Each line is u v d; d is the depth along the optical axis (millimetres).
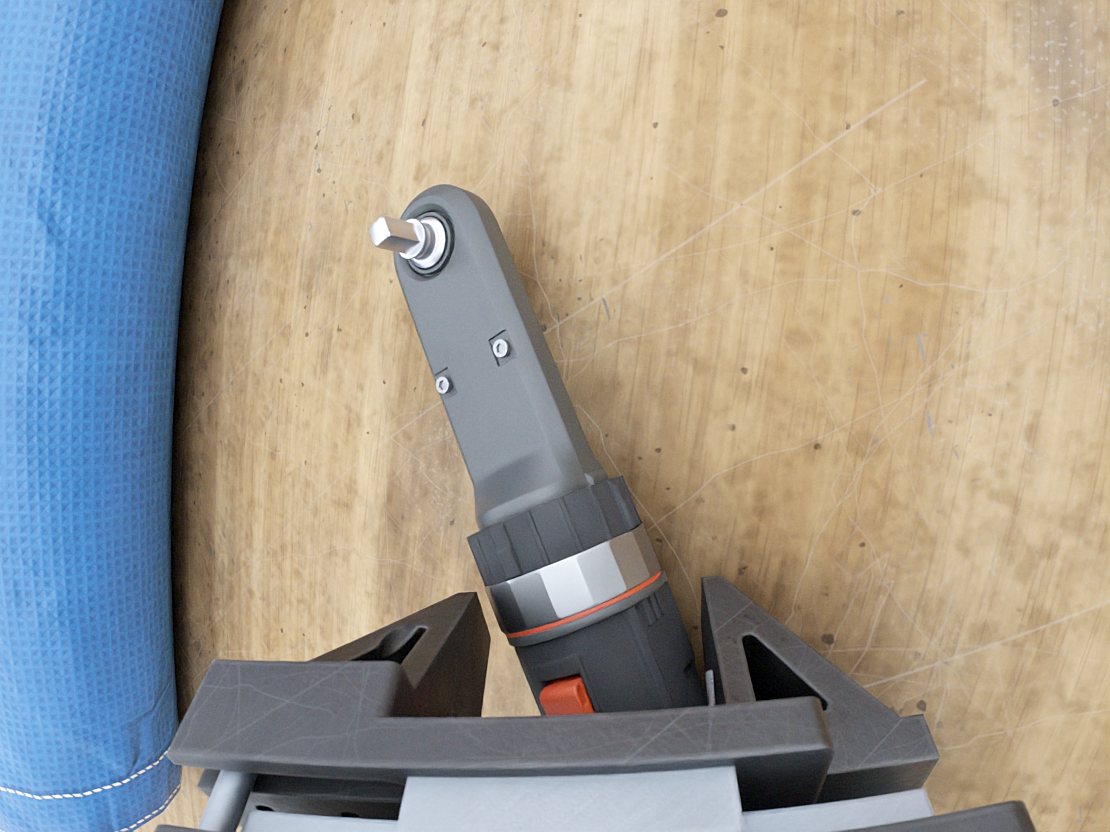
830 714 93
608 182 144
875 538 118
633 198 141
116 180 185
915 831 55
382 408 187
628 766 68
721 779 67
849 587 121
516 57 155
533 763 69
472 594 128
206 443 245
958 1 101
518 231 158
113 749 218
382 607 193
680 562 140
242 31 224
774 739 67
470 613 123
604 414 148
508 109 157
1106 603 95
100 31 167
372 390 189
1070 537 99
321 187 198
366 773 72
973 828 54
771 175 124
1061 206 96
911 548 114
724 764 68
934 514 112
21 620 189
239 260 226
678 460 139
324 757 72
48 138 166
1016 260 101
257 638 235
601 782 68
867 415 117
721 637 111
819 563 124
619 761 68
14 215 166
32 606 190
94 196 180
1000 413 105
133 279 200
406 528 185
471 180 165
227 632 247
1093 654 96
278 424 217
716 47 128
